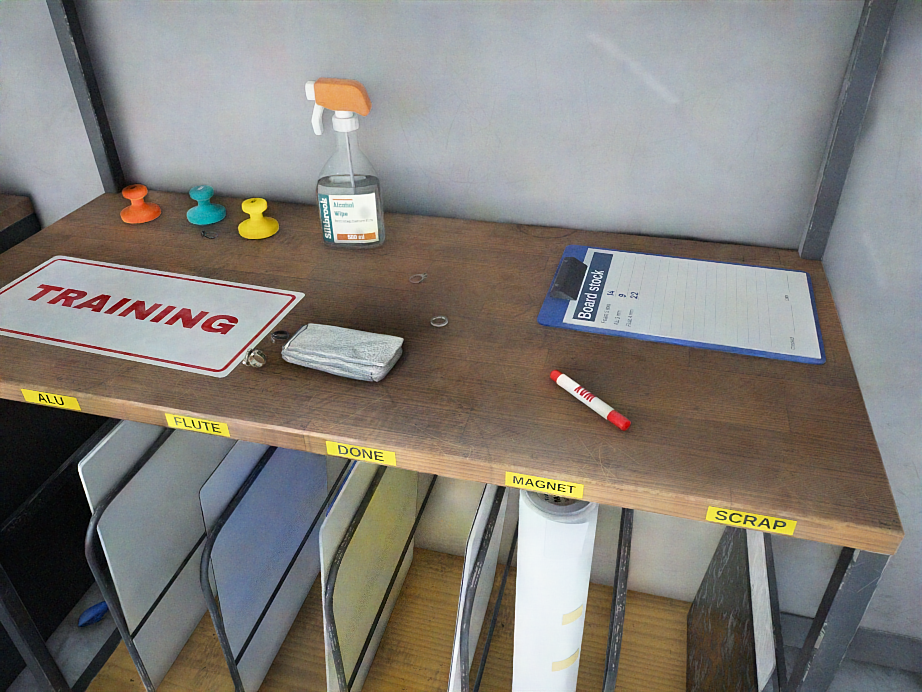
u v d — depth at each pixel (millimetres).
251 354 839
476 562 976
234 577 1156
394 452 733
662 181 1084
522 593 1023
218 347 885
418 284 1004
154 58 1189
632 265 1028
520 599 1036
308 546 1489
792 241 1082
